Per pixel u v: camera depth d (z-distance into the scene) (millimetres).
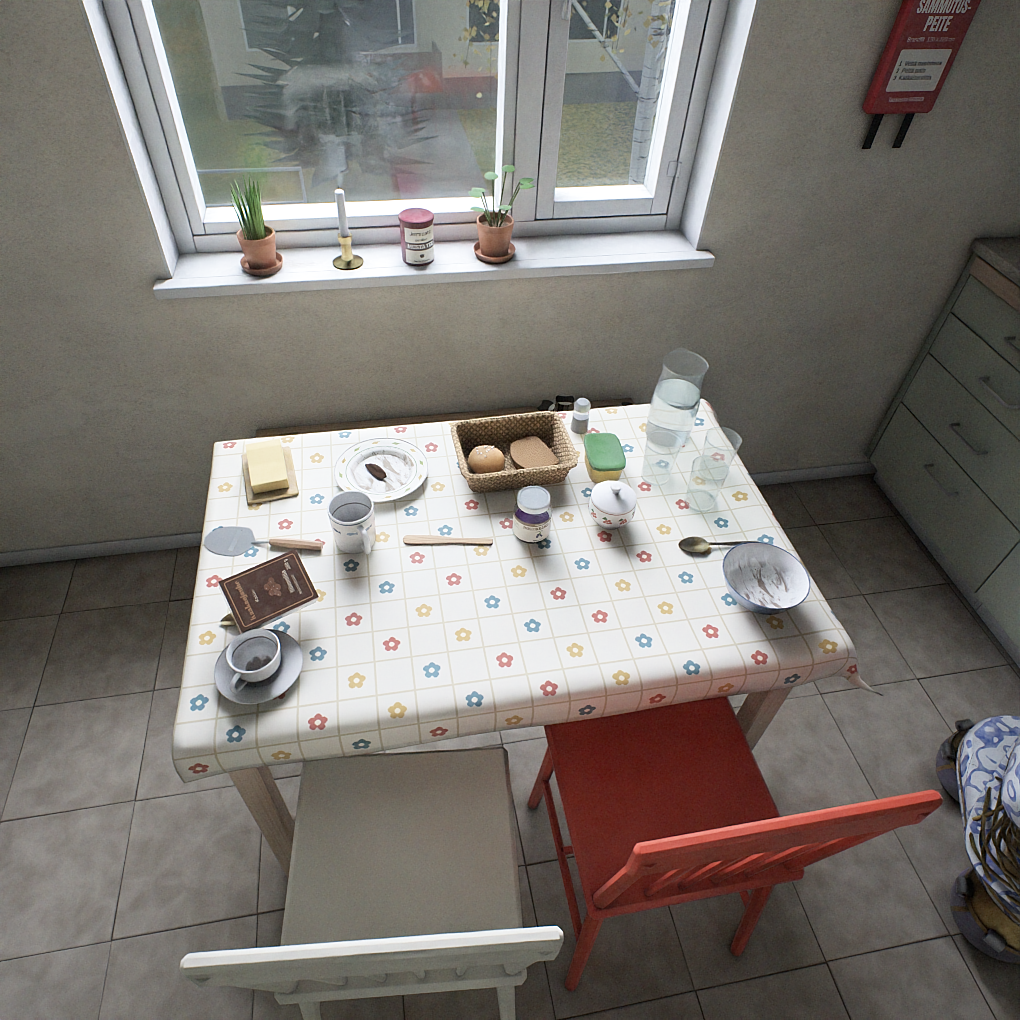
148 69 1462
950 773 1724
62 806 1707
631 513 1345
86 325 1696
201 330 1757
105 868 1616
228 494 1411
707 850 862
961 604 2224
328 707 1097
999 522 2009
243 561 1296
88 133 1414
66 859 1627
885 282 2024
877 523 2456
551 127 1678
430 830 1262
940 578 2293
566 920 1577
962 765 1618
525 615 1235
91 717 1866
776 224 1830
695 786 1333
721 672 1170
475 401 2068
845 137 1697
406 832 1258
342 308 1782
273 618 1141
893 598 2231
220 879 1609
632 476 1488
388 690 1122
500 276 1747
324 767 1333
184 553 2256
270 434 1986
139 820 1692
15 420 1844
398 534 1354
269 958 757
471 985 1109
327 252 1763
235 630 1194
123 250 1587
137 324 1717
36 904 1562
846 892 1637
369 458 1491
